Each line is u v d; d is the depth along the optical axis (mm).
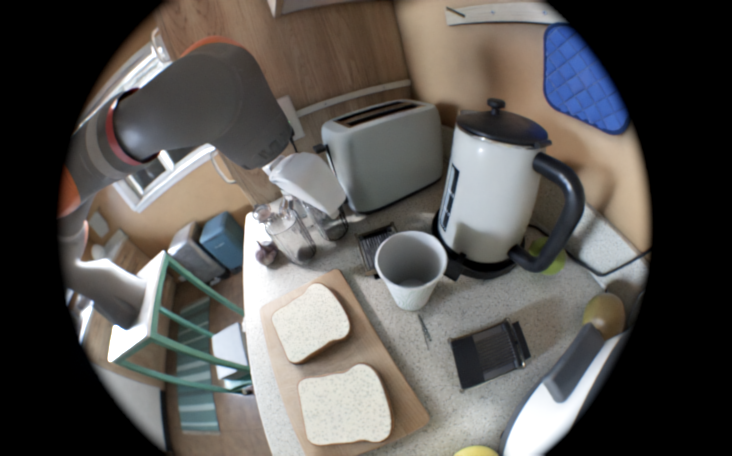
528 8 90
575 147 172
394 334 251
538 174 155
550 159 125
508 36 164
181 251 1269
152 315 373
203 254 1397
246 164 227
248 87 159
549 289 210
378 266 212
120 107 89
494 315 223
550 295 204
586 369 61
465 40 246
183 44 212
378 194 393
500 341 184
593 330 78
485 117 171
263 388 221
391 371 203
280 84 388
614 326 81
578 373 64
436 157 396
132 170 164
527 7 90
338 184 248
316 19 301
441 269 205
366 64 423
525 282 236
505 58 202
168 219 1339
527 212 188
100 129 90
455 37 259
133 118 97
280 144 231
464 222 239
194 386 547
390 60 431
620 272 120
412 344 234
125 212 1053
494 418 127
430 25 284
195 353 457
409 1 267
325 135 362
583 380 55
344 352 234
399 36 385
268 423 178
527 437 62
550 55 117
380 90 475
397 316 268
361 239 377
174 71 92
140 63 512
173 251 1232
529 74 182
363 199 396
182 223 1433
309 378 205
